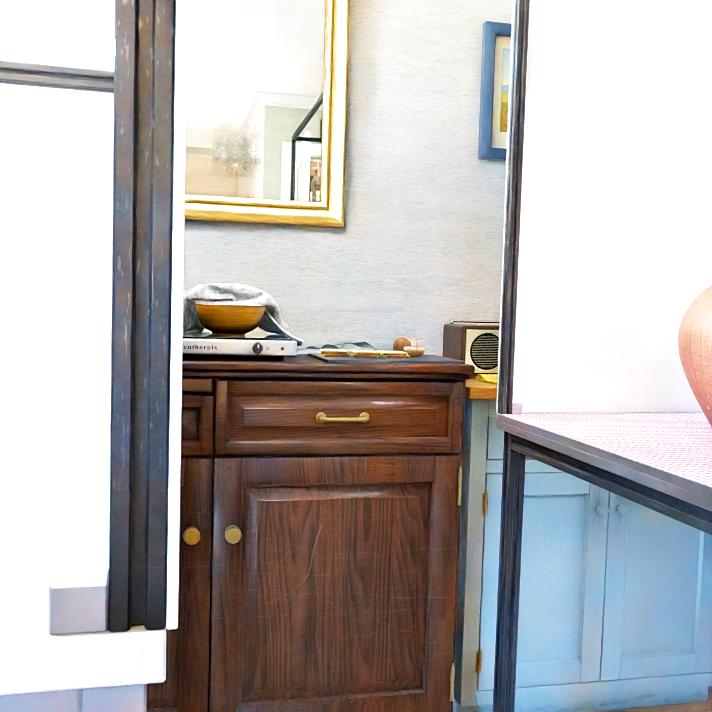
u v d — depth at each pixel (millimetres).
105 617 436
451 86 2222
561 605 2001
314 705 1716
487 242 2275
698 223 1538
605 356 1512
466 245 2262
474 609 1944
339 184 2138
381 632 1739
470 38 2224
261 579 1674
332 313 2193
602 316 1505
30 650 427
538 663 1994
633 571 2039
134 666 440
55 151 1416
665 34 1495
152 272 428
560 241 1475
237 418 1646
